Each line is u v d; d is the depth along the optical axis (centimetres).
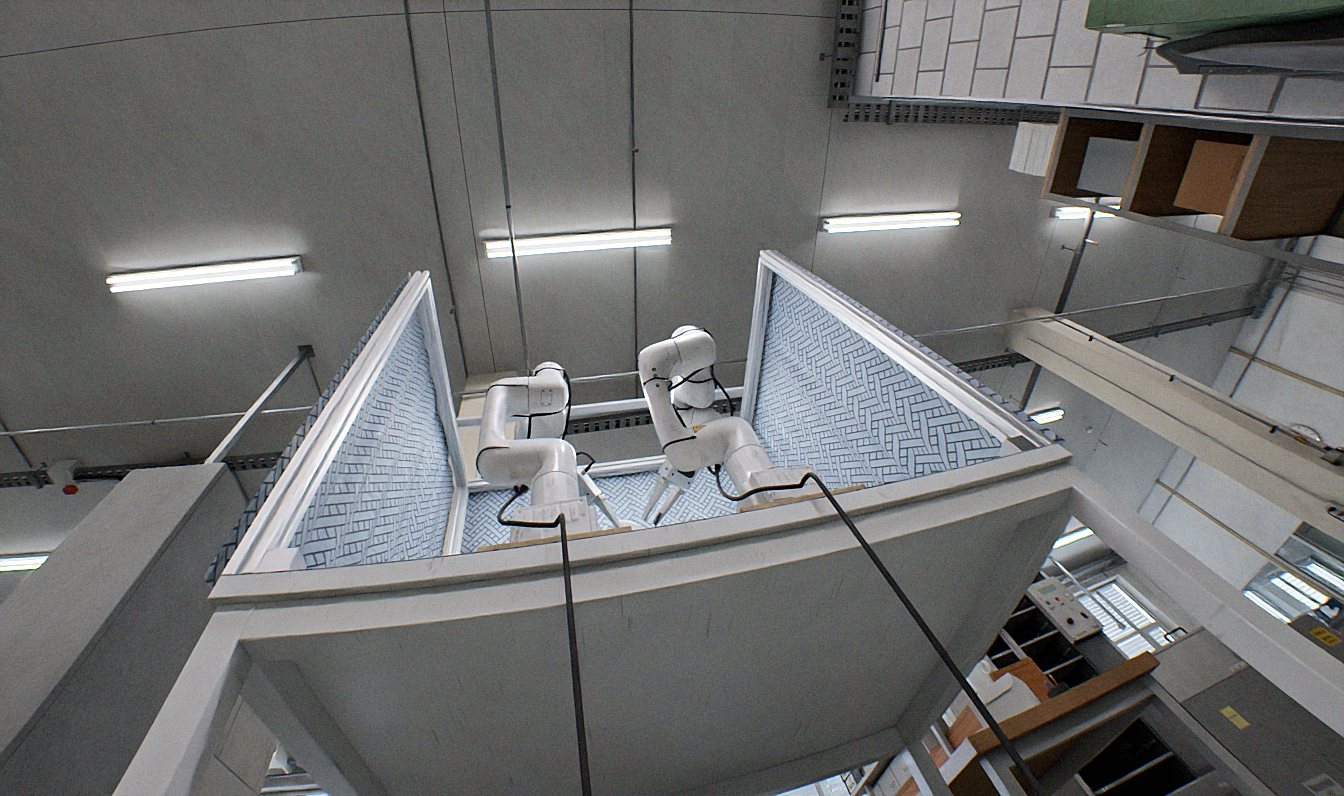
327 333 368.5
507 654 57.1
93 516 103.6
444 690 58.4
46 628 76.7
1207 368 658.6
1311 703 35.4
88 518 102.9
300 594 47.0
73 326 325.1
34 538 391.1
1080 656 208.0
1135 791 177.5
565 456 78.5
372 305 366.6
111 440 367.8
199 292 336.1
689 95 347.5
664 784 85.6
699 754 81.8
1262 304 594.3
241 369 366.4
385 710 58.4
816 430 143.3
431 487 143.3
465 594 48.8
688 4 321.8
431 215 348.0
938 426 95.3
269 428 391.9
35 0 242.3
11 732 61.0
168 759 32.2
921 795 126.3
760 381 181.5
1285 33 102.2
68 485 358.7
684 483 108.9
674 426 86.4
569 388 103.2
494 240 361.8
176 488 114.4
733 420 86.6
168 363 352.2
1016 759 29.5
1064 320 470.1
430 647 54.1
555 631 56.8
